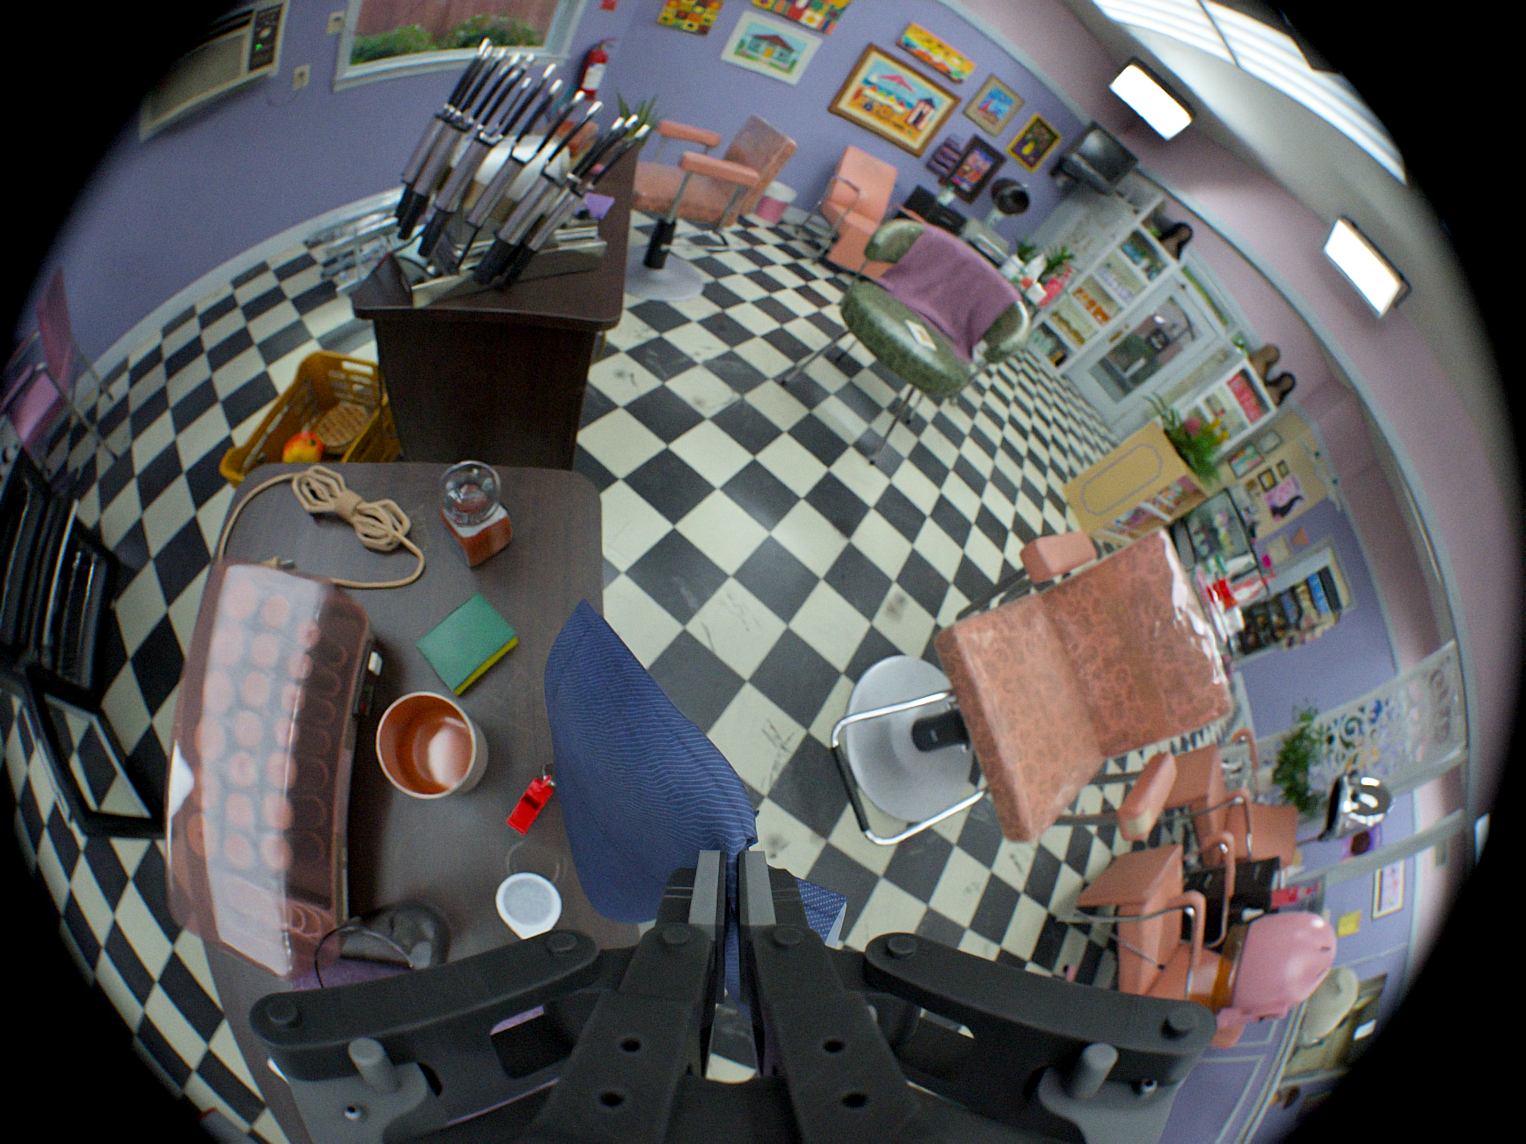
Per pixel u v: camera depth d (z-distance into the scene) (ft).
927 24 4.856
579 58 5.046
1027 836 2.672
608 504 4.488
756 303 7.373
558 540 1.530
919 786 4.377
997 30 4.526
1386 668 5.394
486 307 1.853
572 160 2.530
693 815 0.390
